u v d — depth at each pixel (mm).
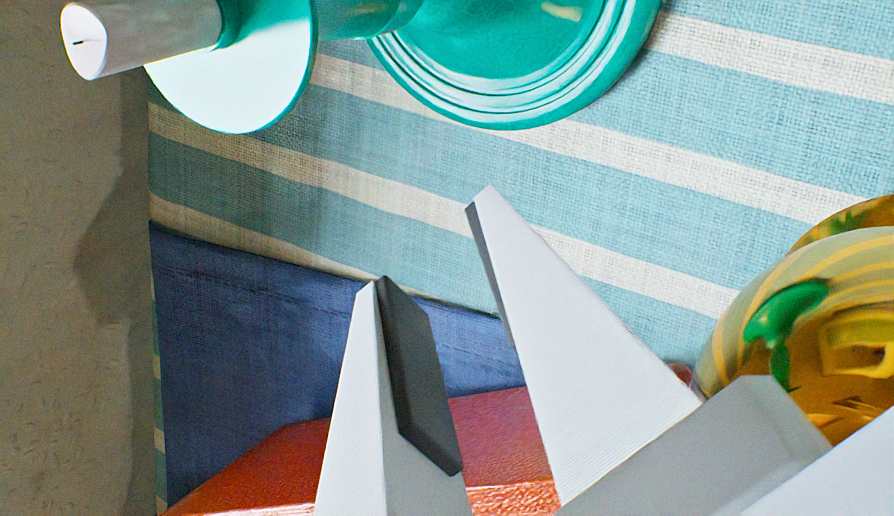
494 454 301
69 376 491
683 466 74
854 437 57
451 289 369
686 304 326
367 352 129
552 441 91
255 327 418
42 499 499
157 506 494
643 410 86
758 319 236
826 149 291
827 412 210
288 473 349
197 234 422
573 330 101
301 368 412
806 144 293
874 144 284
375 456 110
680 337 331
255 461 375
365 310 138
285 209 395
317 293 395
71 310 480
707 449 74
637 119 315
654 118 313
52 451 495
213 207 413
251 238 408
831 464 57
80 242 472
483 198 137
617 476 78
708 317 324
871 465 56
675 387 85
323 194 384
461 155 349
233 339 426
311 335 404
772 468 69
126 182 486
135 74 471
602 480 79
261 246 407
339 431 119
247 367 427
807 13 282
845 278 228
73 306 480
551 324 105
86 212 470
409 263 374
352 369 128
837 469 57
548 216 341
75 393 497
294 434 390
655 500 74
